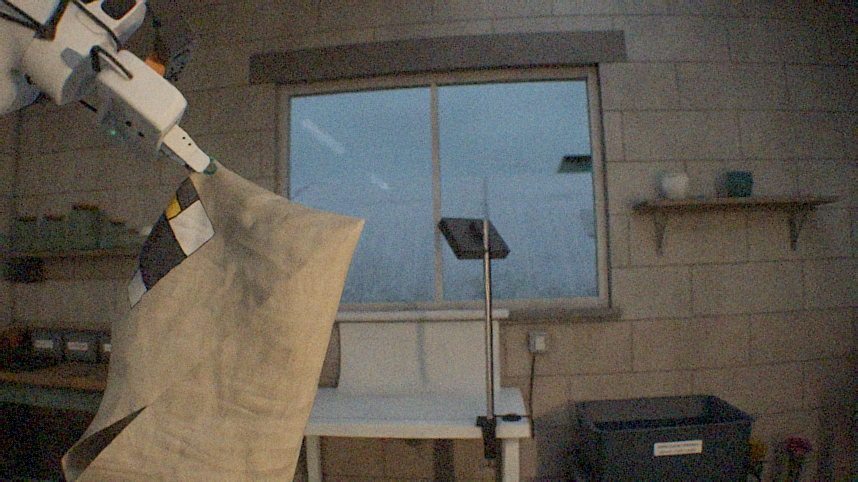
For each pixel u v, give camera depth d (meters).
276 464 0.489
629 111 2.127
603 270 2.151
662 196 2.096
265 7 2.318
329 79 2.293
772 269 2.031
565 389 2.099
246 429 0.473
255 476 0.480
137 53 2.381
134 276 0.501
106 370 1.943
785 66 2.062
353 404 1.893
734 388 2.024
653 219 2.096
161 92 0.407
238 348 0.473
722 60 2.094
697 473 1.592
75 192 2.380
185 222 0.499
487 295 1.647
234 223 0.482
